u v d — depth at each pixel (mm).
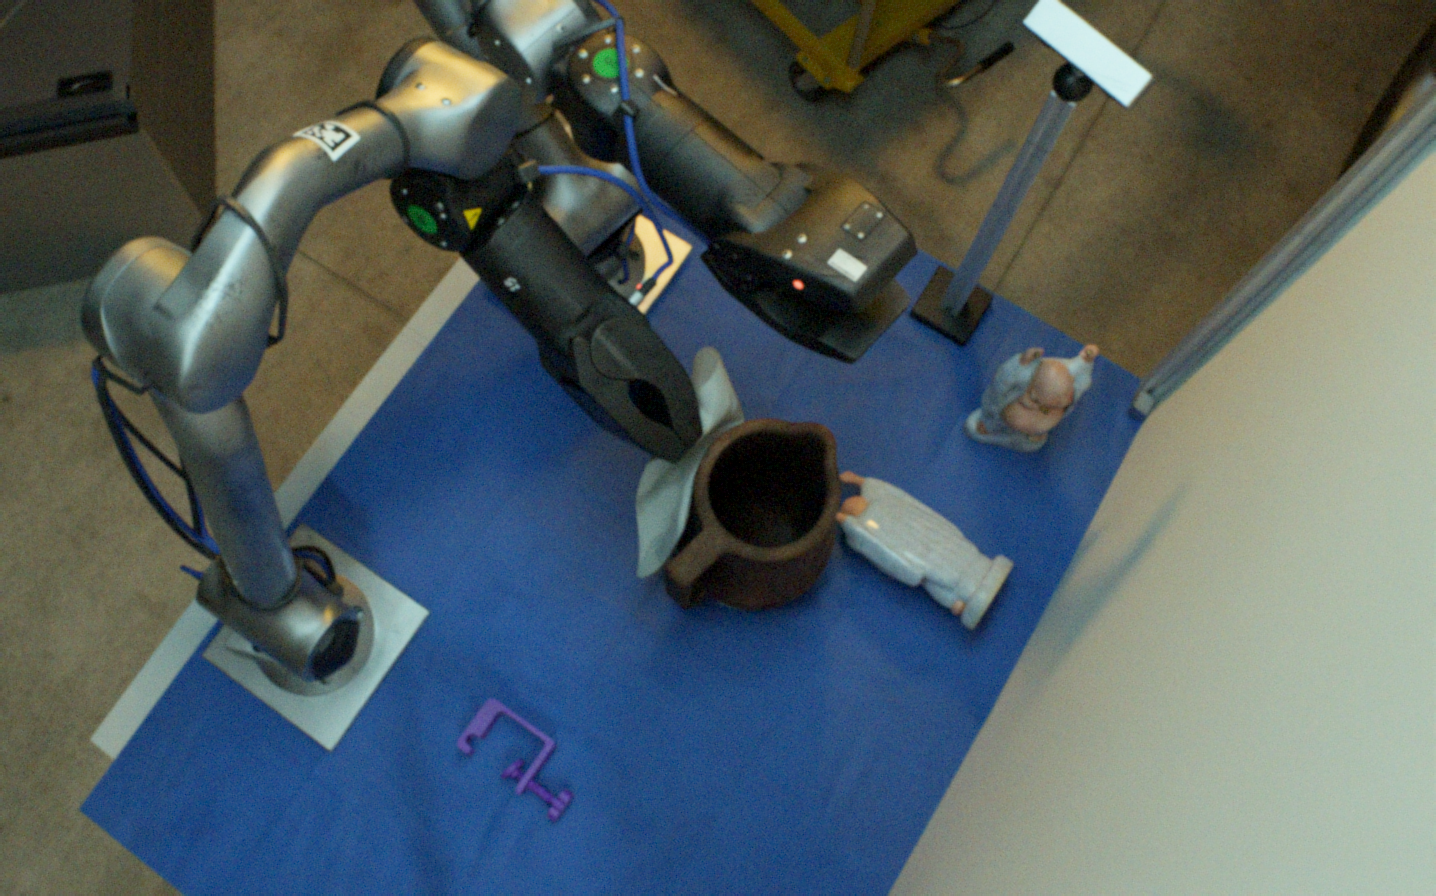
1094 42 706
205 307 517
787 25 1981
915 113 2090
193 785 908
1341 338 616
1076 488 1021
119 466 1813
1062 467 1027
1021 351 1064
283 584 776
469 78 648
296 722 918
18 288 1891
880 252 686
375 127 601
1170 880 436
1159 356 1944
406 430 1017
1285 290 799
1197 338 929
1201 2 2213
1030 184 849
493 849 902
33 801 1632
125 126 1593
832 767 933
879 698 953
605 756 930
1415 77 1924
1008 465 1026
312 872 890
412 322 1055
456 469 1006
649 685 951
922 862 858
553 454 1014
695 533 863
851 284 678
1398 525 422
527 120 899
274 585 767
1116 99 708
